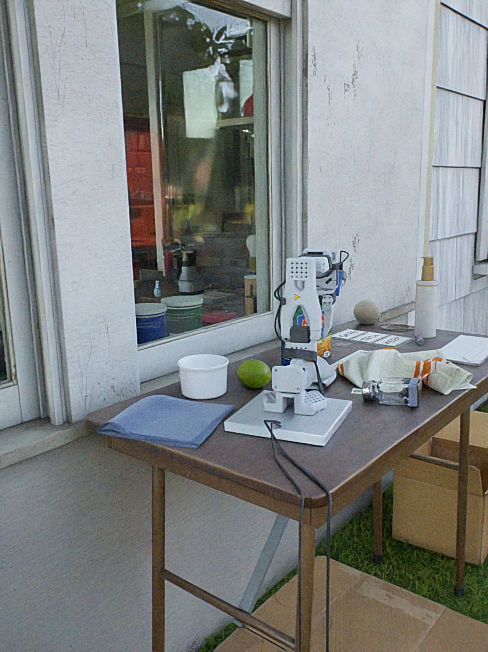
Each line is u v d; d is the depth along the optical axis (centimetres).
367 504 218.4
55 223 103.2
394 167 198.3
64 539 115.1
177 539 140.3
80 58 103.1
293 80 155.1
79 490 116.5
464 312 281.2
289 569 181.4
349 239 181.4
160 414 104.7
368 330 166.4
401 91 195.4
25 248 106.9
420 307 155.8
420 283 154.6
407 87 198.3
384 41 182.8
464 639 151.4
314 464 86.1
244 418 99.2
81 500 117.1
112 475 122.5
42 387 113.0
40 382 112.6
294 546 182.0
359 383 118.7
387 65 186.1
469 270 278.4
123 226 114.5
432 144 228.4
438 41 221.1
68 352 108.4
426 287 153.9
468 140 257.3
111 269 113.6
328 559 75.8
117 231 113.6
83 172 106.2
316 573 178.1
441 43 224.5
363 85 176.5
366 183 185.2
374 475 93.8
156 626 116.0
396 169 199.6
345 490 81.3
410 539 193.5
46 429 108.8
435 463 163.9
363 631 154.7
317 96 159.1
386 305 206.4
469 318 287.2
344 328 169.4
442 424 114.6
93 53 104.9
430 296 154.2
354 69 171.6
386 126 190.5
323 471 83.9
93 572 121.8
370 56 177.6
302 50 154.5
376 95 183.2
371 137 184.0
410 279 219.1
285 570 179.6
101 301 112.7
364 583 173.4
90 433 113.0
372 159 186.2
